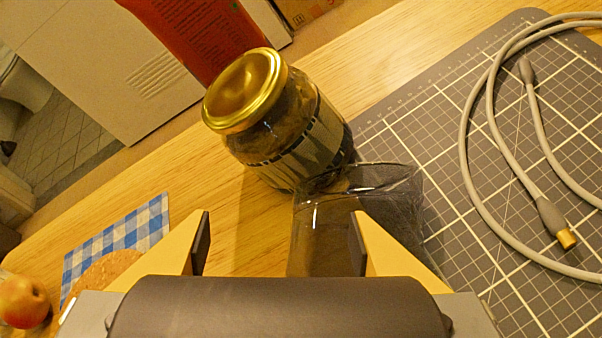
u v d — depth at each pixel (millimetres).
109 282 387
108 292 93
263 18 1670
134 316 57
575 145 252
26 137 2920
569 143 255
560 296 212
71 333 80
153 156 484
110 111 1804
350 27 1663
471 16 363
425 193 290
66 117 2662
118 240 431
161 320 57
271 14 1665
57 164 2341
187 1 299
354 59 405
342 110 376
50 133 2672
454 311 92
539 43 307
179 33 313
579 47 286
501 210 256
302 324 58
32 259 508
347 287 67
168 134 1876
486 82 313
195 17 309
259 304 61
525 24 323
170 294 62
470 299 95
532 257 227
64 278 446
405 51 378
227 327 57
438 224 273
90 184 2003
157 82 1763
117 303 90
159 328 55
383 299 63
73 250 465
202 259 165
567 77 279
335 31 1695
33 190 2343
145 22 300
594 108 257
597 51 277
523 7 339
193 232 162
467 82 322
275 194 361
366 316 59
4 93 2799
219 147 431
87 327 82
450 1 387
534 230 239
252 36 340
